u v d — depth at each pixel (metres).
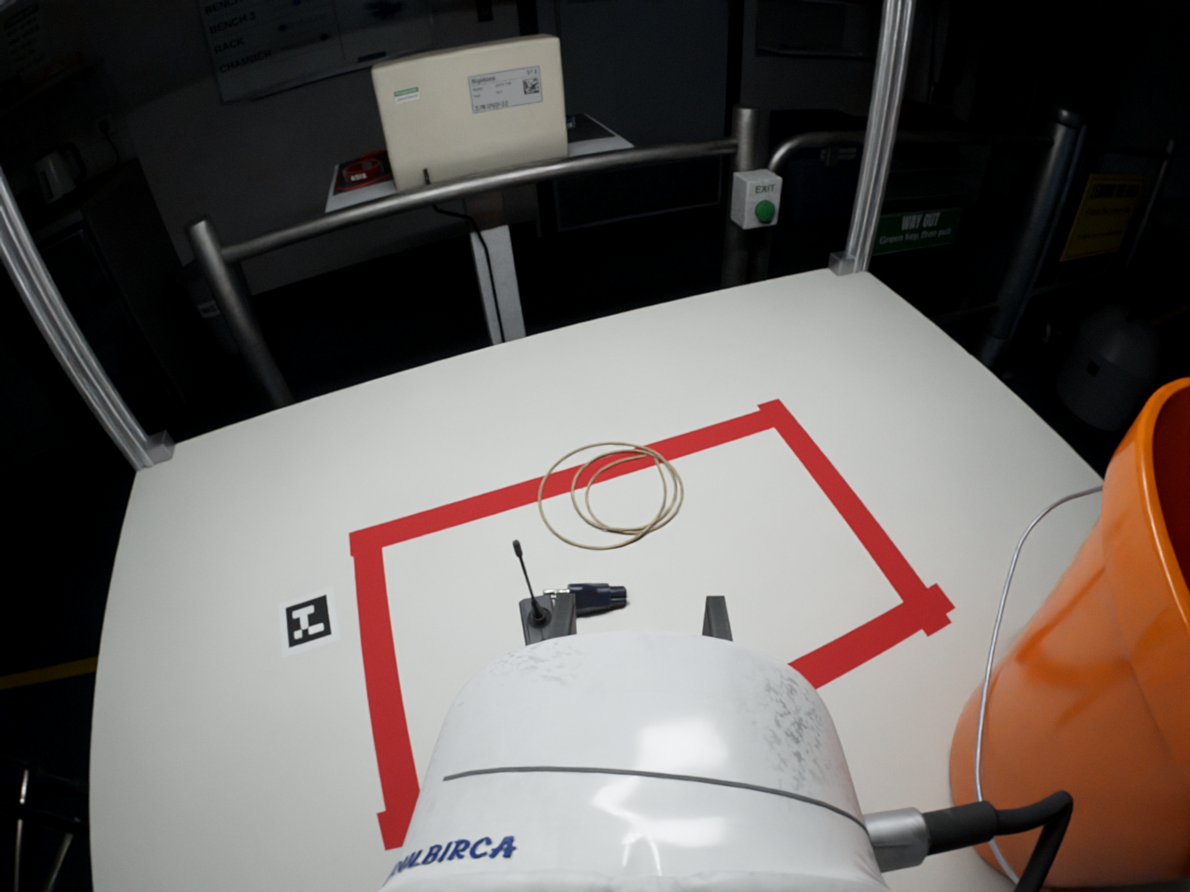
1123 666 0.161
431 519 0.515
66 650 1.173
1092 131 2.785
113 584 0.455
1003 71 2.572
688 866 0.054
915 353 0.664
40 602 1.277
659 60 2.261
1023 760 0.229
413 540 0.499
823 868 0.055
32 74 1.215
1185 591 0.130
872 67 2.575
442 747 0.083
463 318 2.220
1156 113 2.597
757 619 0.433
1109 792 0.160
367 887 0.292
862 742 0.356
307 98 1.867
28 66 1.182
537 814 0.063
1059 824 0.071
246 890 0.276
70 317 0.441
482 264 1.015
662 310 0.739
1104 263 2.588
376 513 0.521
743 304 0.745
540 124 0.811
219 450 0.590
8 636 1.169
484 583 0.466
